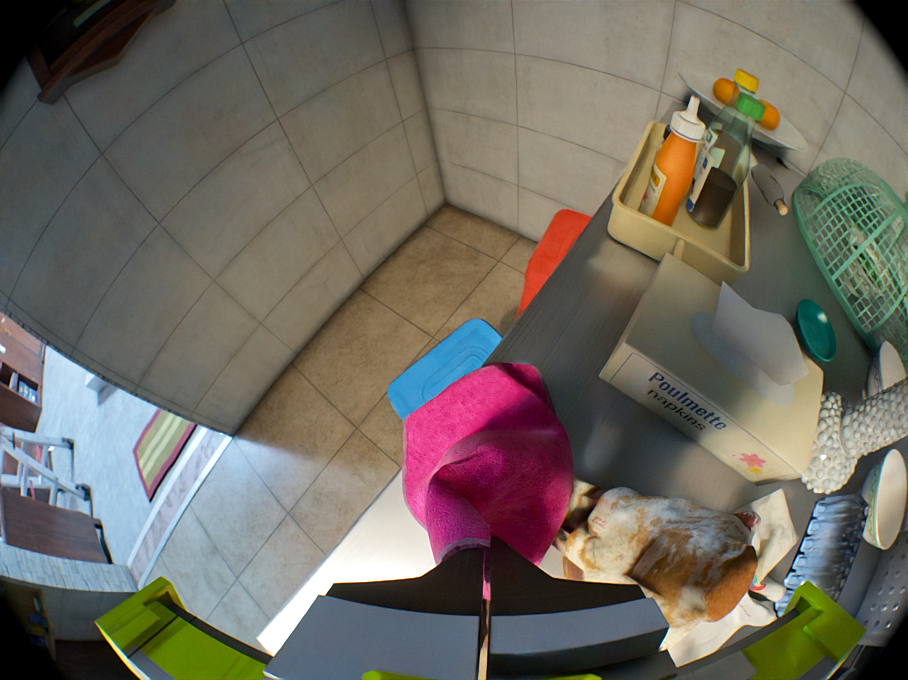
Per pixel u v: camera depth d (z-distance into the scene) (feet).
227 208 2.199
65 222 0.940
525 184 3.500
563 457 0.585
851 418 0.408
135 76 0.845
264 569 2.720
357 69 2.317
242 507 3.074
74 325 1.293
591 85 2.007
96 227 1.216
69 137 0.651
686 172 0.738
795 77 0.743
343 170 3.004
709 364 0.593
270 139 2.153
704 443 0.680
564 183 3.128
